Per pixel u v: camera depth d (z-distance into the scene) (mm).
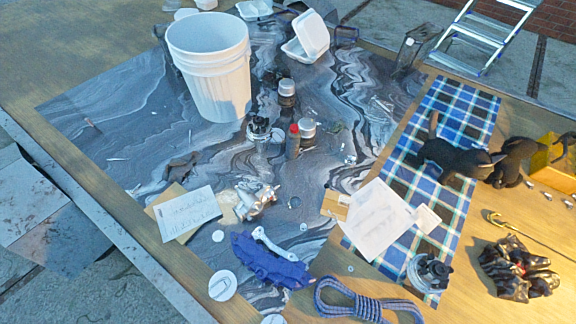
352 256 781
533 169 973
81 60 1319
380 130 1099
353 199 896
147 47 1411
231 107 1025
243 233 678
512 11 2743
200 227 817
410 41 1112
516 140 838
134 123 1072
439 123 1137
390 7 2979
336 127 1100
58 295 1134
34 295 1130
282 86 1076
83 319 1085
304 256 775
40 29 1482
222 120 1077
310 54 1287
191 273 736
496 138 1096
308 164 979
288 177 941
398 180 950
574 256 805
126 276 1189
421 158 968
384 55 1448
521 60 2405
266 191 847
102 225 798
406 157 1016
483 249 808
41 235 798
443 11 2966
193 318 662
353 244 802
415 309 679
